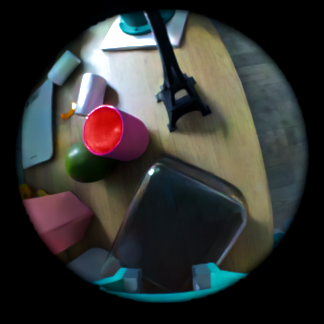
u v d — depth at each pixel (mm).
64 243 191
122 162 228
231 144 182
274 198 893
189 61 203
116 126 212
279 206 877
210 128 191
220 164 185
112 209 230
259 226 165
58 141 277
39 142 274
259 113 951
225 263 174
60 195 227
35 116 287
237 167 178
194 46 202
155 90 217
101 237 234
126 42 226
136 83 228
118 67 241
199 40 200
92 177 182
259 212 167
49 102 271
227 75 186
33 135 284
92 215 238
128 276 67
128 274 69
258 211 167
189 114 200
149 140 216
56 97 290
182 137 201
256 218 167
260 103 950
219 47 190
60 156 273
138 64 229
